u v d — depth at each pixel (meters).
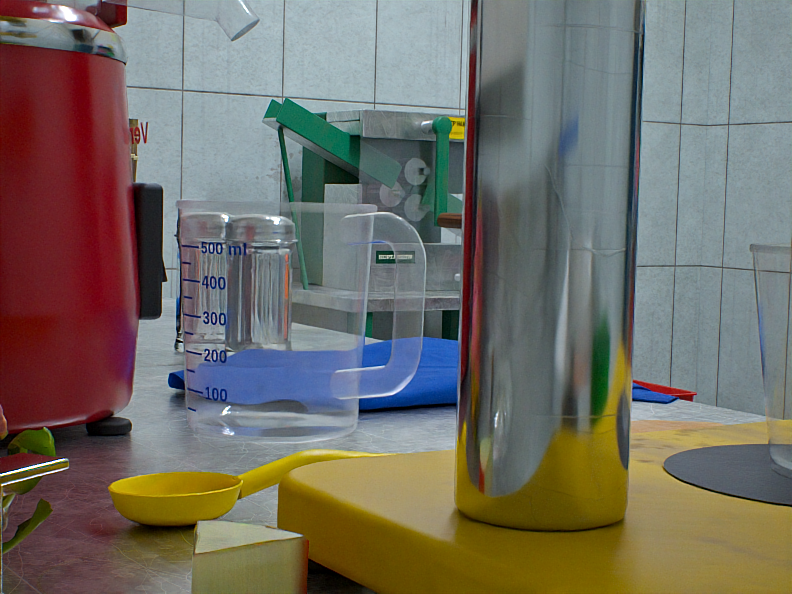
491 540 0.350
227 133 3.156
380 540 0.368
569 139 0.351
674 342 3.926
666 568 0.327
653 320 3.878
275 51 3.204
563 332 0.355
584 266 0.354
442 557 0.344
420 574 0.351
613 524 0.371
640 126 0.365
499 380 0.360
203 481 0.506
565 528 0.359
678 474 0.438
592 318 0.356
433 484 0.416
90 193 0.632
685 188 3.903
